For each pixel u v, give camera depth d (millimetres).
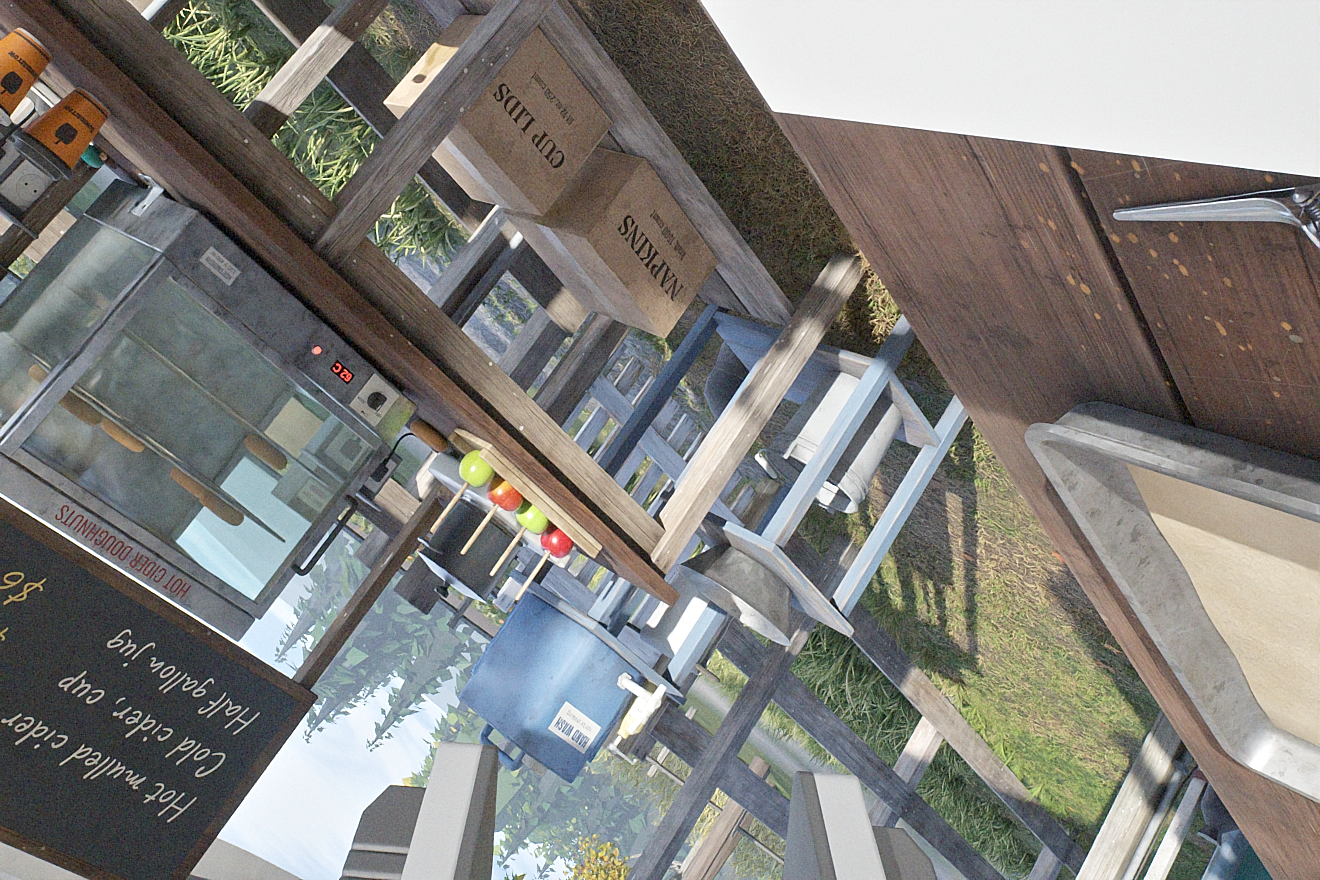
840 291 2787
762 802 5221
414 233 4759
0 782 2390
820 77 327
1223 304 442
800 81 335
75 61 1661
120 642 2493
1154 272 452
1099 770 5565
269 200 1905
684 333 4059
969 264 530
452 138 2394
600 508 2459
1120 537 618
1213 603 655
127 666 2512
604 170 2609
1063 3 249
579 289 2821
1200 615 680
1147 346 498
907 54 295
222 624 2149
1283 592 590
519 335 4115
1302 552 547
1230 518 562
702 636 3051
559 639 2867
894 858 133
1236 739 755
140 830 2594
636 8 2504
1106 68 257
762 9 317
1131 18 241
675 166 2511
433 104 2041
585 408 6006
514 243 3027
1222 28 229
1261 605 619
